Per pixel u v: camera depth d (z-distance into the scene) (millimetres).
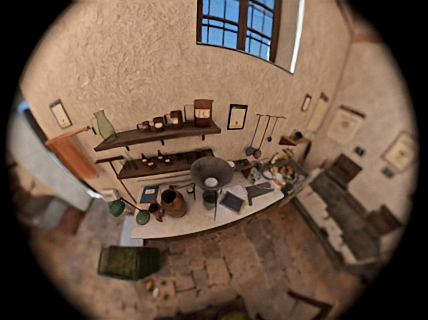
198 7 303
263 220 1405
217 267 855
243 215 781
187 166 718
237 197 929
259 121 882
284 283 543
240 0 276
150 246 976
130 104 480
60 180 617
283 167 1404
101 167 654
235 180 1128
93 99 342
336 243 630
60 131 291
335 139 1080
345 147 910
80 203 932
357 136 677
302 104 875
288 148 1394
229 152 1040
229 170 581
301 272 588
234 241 1157
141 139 461
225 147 977
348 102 700
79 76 211
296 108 894
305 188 1469
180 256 944
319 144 1434
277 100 770
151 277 629
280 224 1301
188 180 1100
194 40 357
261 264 838
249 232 1258
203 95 604
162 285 561
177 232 636
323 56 462
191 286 628
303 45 407
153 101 528
